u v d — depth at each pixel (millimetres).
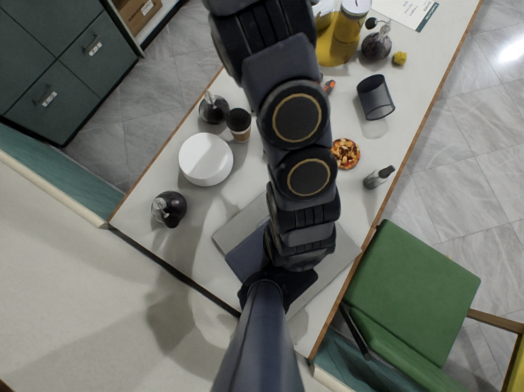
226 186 693
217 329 493
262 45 161
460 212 1566
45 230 459
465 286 1009
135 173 1684
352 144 708
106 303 355
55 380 208
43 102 1452
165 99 1831
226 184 694
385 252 1051
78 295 334
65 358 233
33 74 1339
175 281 613
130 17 1745
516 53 1869
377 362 1181
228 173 679
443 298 999
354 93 762
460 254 1500
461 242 1518
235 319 609
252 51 163
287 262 349
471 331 1391
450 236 1529
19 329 234
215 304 626
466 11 835
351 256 623
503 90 1788
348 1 717
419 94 756
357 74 779
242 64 164
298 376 130
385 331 832
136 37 1853
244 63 164
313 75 175
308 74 174
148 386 259
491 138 1693
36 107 1433
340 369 705
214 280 628
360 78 775
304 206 242
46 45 1325
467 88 1799
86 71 1582
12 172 668
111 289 399
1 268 296
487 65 1846
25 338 228
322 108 185
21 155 885
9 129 1289
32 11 1206
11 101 1313
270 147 203
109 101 1837
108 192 1249
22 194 561
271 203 253
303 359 625
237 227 648
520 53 1868
